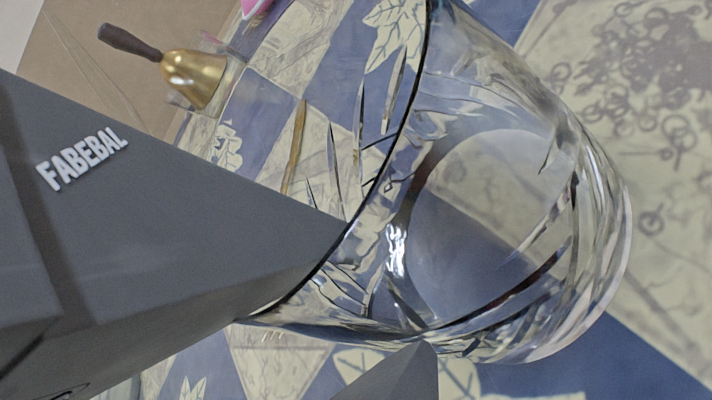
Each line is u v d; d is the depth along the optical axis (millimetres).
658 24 126
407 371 72
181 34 814
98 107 816
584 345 117
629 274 113
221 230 51
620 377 106
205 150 465
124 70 803
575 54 150
